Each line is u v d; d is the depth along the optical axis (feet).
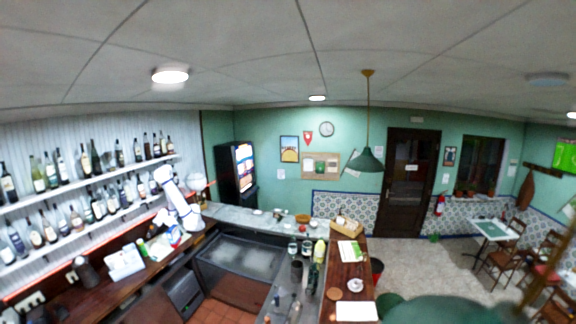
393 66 2.589
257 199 11.678
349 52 2.244
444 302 0.482
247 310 5.719
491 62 1.285
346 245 5.079
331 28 1.580
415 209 8.540
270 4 1.175
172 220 5.502
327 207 10.440
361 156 3.467
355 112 8.712
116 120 4.260
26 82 0.973
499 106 3.822
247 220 6.966
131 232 4.704
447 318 0.376
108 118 3.981
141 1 0.808
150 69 2.298
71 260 2.581
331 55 2.440
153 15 1.025
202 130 8.465
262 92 6.201
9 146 1.386
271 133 10.571
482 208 6.745
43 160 2.201
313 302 3.745
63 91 1.844
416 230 8.718
